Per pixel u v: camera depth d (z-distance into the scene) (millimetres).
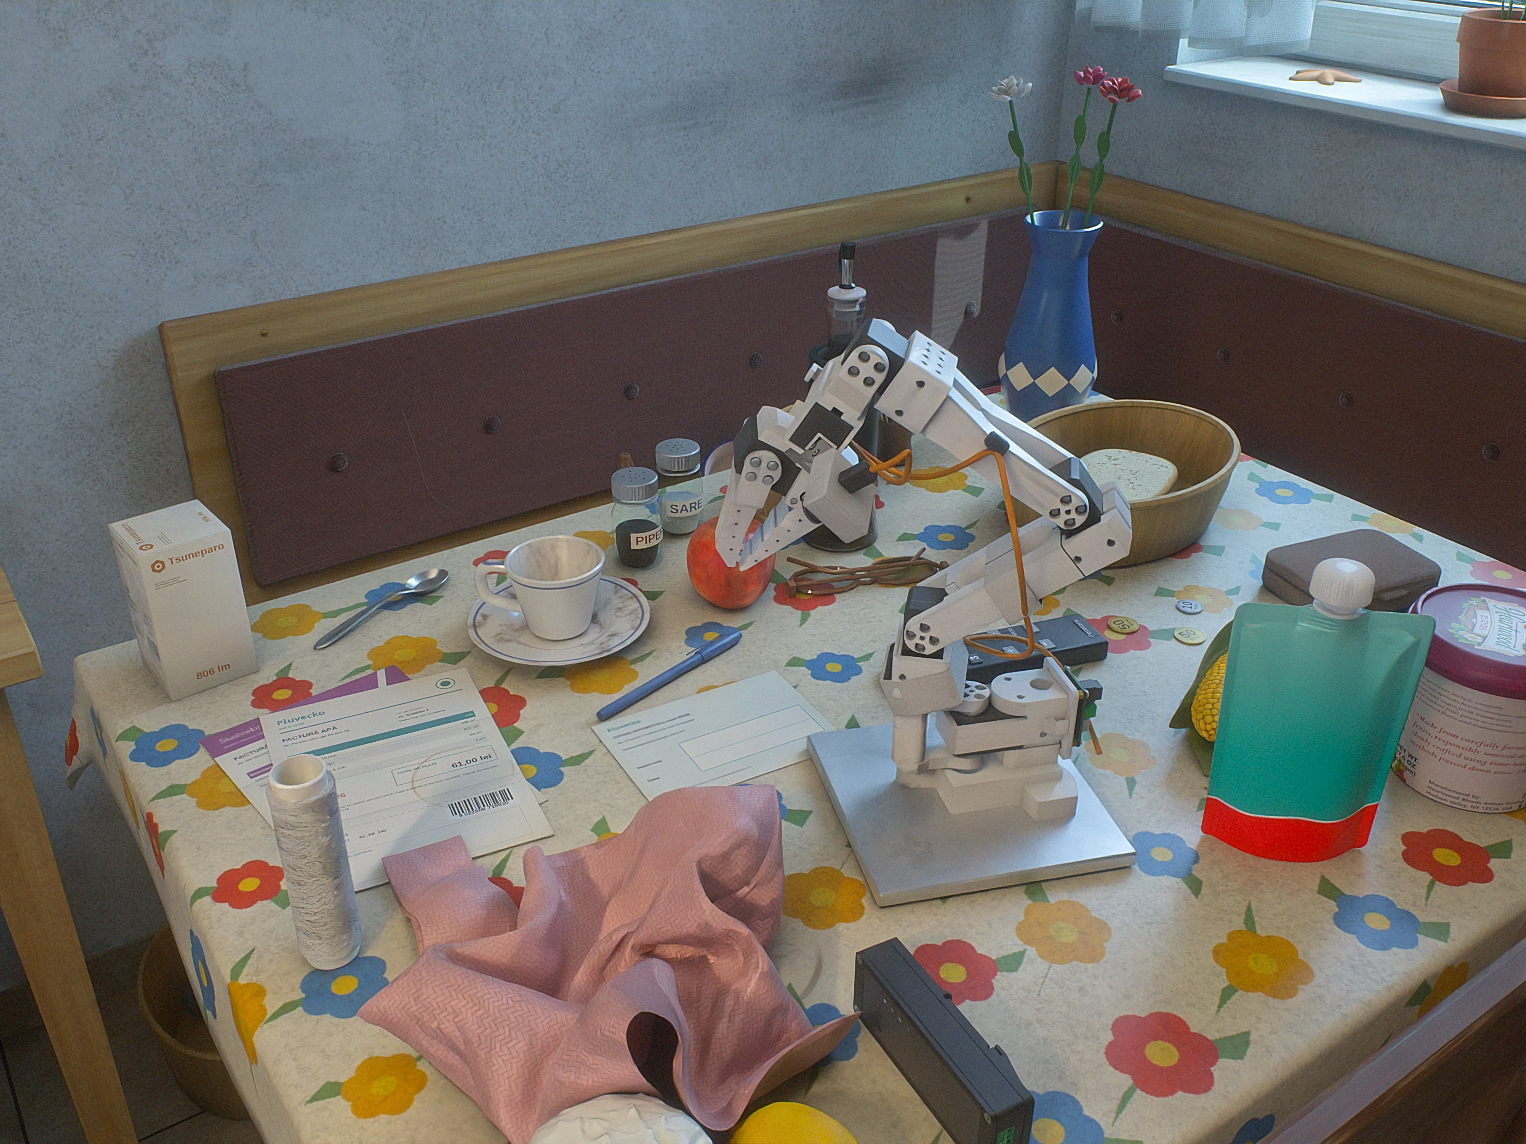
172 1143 1570
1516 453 1579
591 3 1591
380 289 1555
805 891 833
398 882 832
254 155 1452
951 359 776
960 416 752
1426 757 898
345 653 1063
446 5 1500
